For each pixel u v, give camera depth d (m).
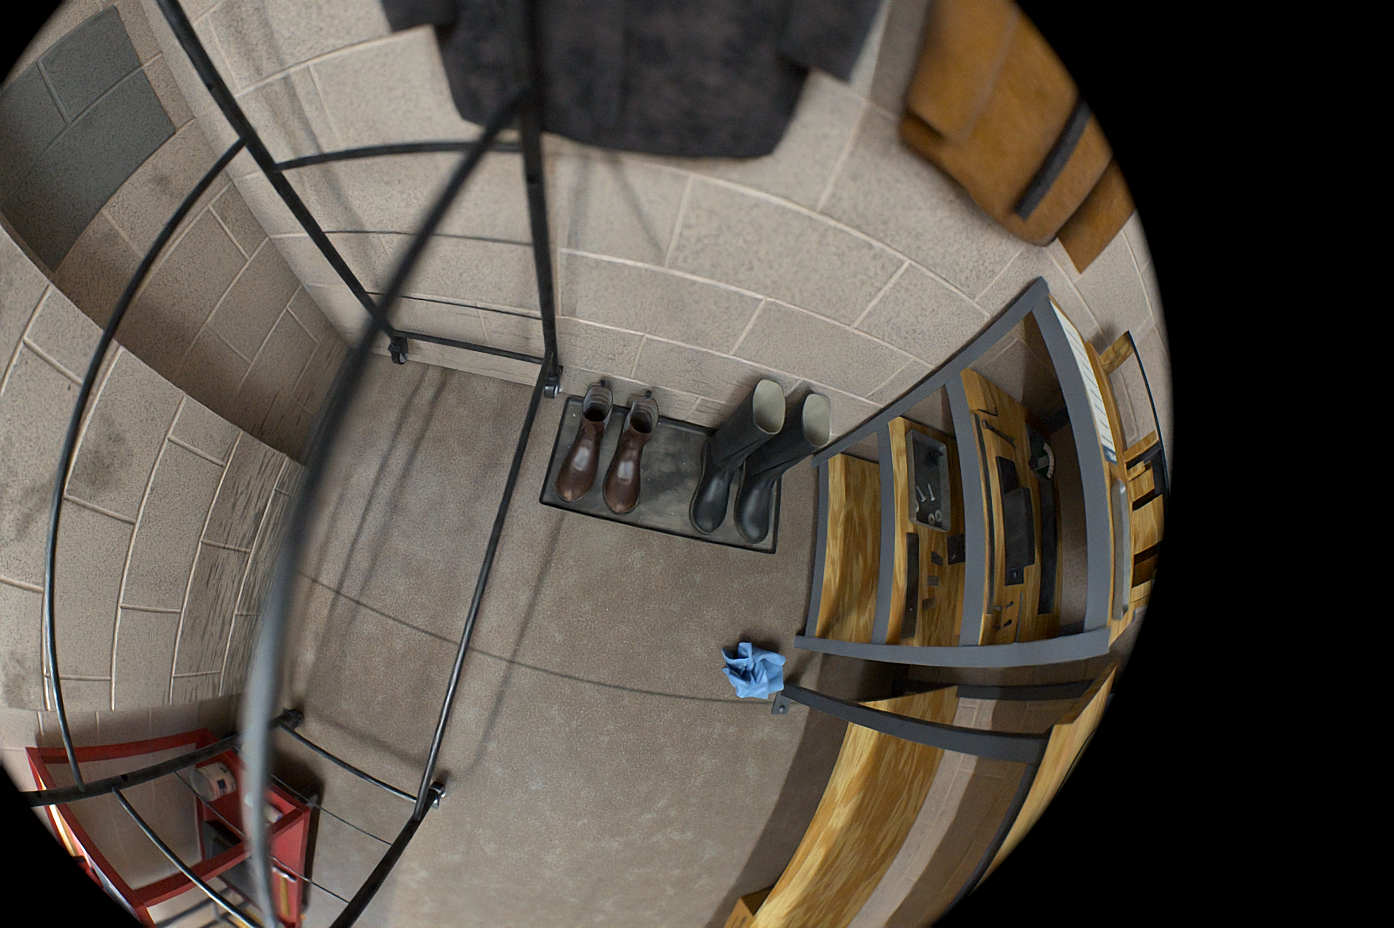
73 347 0.290
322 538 1.017
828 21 0.122
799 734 0.697
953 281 0.353
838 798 0.391
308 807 0.549
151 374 0.483
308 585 0.957
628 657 0.859
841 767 0.432
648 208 0.523
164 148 0.372
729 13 0.173
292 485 1.001
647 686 0.822
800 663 0.794
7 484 0.156
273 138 0.486
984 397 0.416
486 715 0.809
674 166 0.442
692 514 0.979
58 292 0.230
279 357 0.955
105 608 0.357
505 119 0.271
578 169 0.493
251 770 0.120
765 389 0.773
